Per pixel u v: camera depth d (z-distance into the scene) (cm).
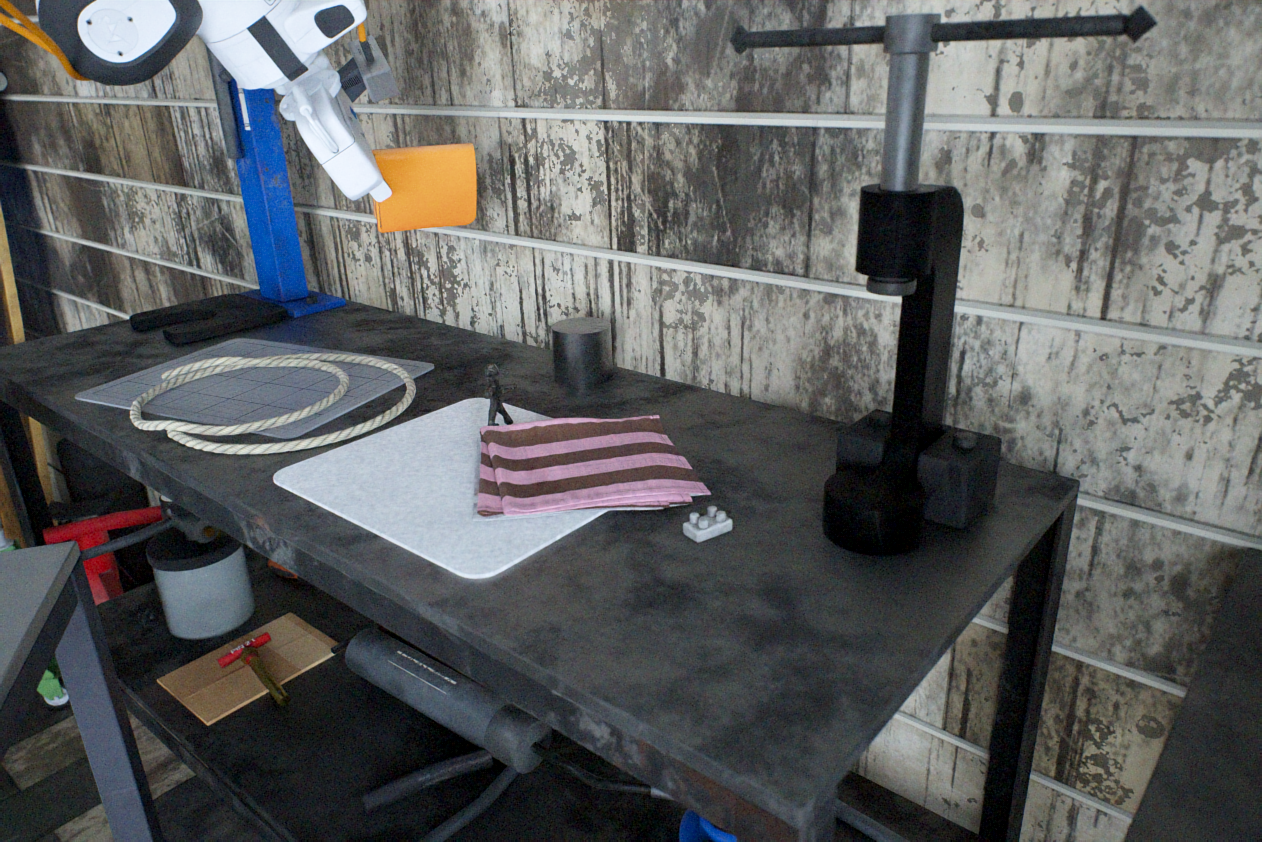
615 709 47.3
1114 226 65.5
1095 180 65.4
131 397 93.0
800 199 80.9
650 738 46.1
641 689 48.6
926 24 50.0
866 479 63.4
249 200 121.4
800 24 76.0
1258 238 60.3
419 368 98.9
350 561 61.9
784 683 48.8
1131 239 65.1
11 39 183.5
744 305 88.4
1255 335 62.1
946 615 54.1
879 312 79.4
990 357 74.3
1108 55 62.5
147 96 154.2
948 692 87.0
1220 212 61.2
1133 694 75.3
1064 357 70.5
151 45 70.6
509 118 101.1
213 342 111.2
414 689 101.5
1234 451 65.0
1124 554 72.2
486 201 107.7
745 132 82.4
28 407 99.6
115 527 117.7
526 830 88.1
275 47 75.4
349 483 72.6
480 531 64.7
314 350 106.2
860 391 83.0
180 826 130.1
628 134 91.1
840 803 88.3
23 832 154.6
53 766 168.8
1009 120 67.8
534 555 61.9
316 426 84.5
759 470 73.2
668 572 59.4
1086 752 79.7
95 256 190.9
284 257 122.7
